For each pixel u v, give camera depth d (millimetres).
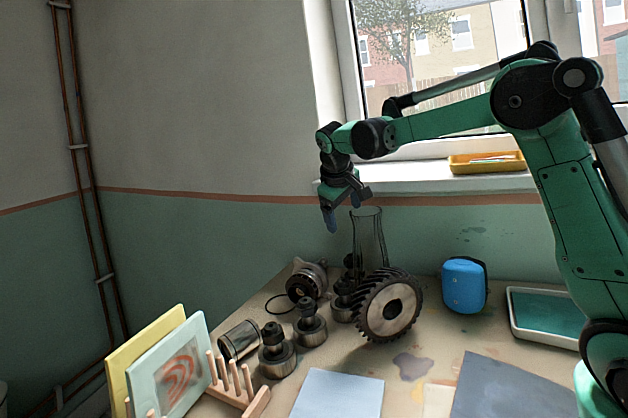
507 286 566
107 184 1289
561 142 201
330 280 707
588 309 195
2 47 1086
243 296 954
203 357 409
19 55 1127
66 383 1148
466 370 388
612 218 181
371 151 367
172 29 973
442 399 362
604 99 152
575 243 198
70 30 1278
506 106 209
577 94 161
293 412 362
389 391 385
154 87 1045
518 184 547
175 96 994
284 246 850
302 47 759
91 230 1309
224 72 883
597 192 186
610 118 149
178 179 1032
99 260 1322
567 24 621
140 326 1319
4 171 1059
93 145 1315
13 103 1099
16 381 1055
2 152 1059
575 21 613
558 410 328
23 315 1072
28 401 1080
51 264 1155
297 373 435
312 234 803
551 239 551
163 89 1021
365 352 462
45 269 1136
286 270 781
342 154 482
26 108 1133
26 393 1075
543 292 509
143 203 1160
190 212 1023
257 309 617
